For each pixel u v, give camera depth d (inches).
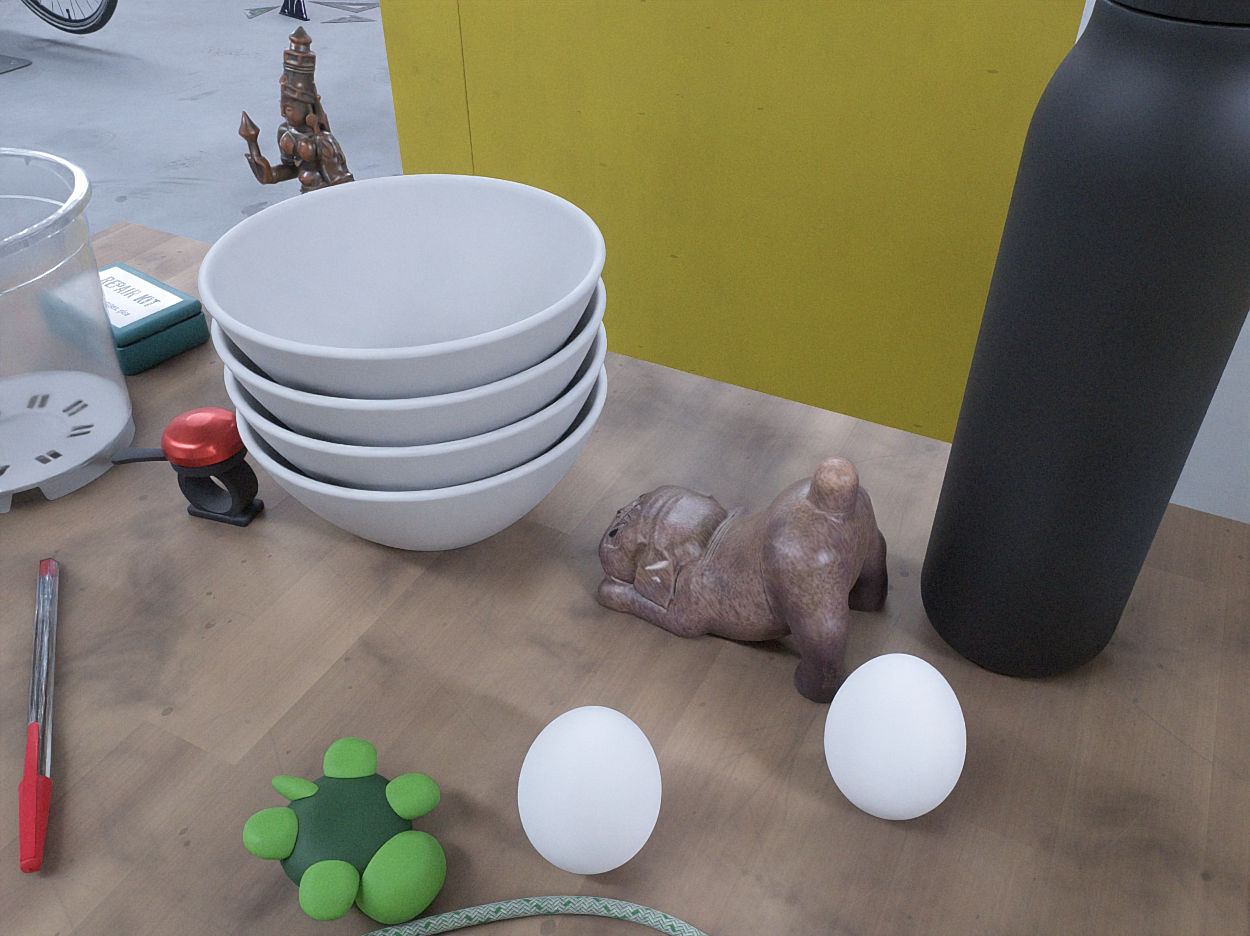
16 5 169.86
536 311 16.71
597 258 14.98
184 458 16.42
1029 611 13.81
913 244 42.30
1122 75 10.20
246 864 12.61
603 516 17.80
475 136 46.96
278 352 13.24
